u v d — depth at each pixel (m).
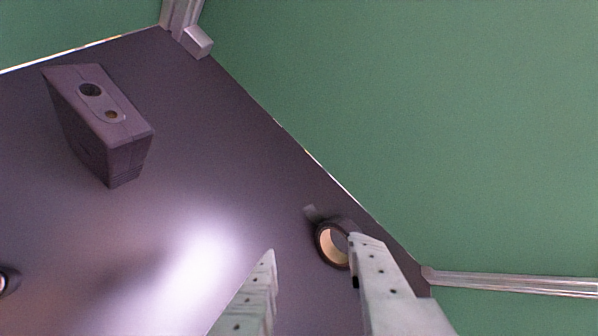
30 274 0.143
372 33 0.222
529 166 0.271
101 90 0.114
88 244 0.166
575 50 0.182
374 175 0.379
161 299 0.186
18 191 0.151
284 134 0.365
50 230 0.155
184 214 0.219
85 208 0.171
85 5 0.176
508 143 0.259
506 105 0.229
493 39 0.194
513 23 0.182
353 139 0.335
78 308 0.153
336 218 0.314
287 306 0.267
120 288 0.171
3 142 0.153
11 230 0.144
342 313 0.327
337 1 0.212
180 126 0.245
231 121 0.297
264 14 0.243
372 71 0.250
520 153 0.263
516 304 0.447
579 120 0.217
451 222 0.404
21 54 0.165
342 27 0.227
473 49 0.204
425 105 0.258
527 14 0.176
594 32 0.171
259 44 0.271
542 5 0.169
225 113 0.294
